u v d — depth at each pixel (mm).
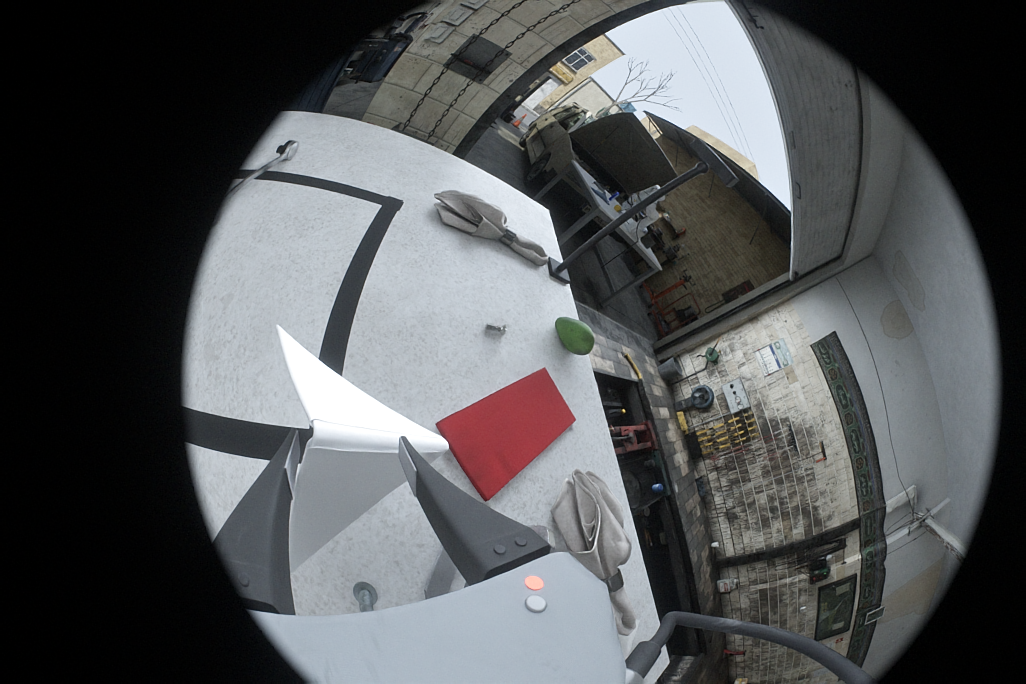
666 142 4978
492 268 397
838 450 1925
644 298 4460
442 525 78
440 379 257
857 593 1048
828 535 1723
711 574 2386
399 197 264
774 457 2475
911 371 1243
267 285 85
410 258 266
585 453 401
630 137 2109
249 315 65
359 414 106
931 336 848
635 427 2310
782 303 2555
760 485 2528
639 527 2385
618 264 4129
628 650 256
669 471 2362
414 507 180
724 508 2771
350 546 112
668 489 2279
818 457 2093
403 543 154
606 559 294
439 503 84
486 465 254
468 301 330
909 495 988
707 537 2658
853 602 1005
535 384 364
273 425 86
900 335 1370
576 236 3155
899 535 924
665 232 4899
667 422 2912
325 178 134
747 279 3741
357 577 102
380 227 229
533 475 308
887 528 1143
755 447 2655
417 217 290
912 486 994
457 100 406
